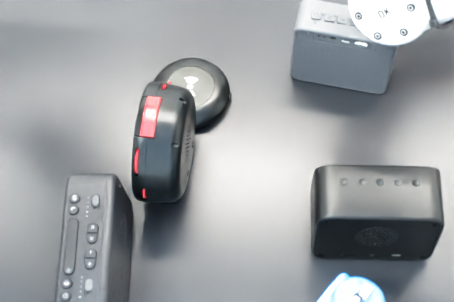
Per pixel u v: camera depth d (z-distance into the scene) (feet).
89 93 3.153
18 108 3.131
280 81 3.159
